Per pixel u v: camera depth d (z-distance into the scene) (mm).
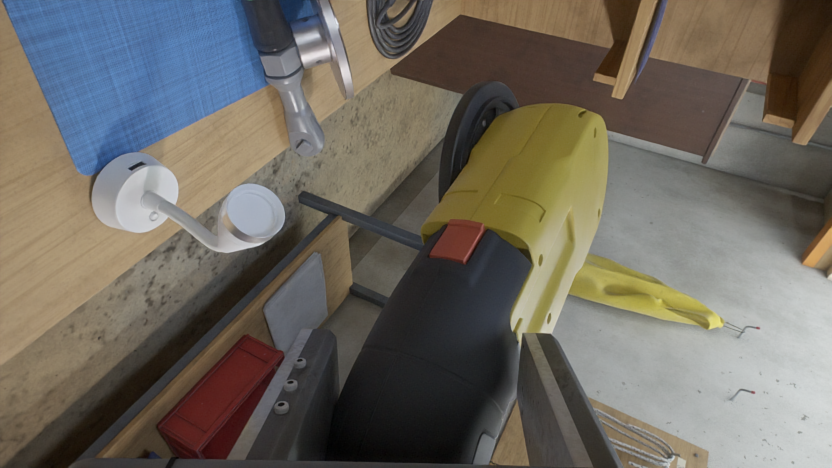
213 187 527
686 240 2798
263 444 89
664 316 2357
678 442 1974
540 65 1970
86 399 1557
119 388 1658
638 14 637
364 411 119
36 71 345
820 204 3053
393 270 2576
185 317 1815
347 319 2352
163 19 412
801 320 2431
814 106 611
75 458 1601
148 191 427
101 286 450
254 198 382
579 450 88
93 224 422
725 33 752
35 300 401
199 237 418
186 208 504
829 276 2611
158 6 405
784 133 2973
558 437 95
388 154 2799
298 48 503
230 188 550
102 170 407
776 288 2570
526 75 2021
